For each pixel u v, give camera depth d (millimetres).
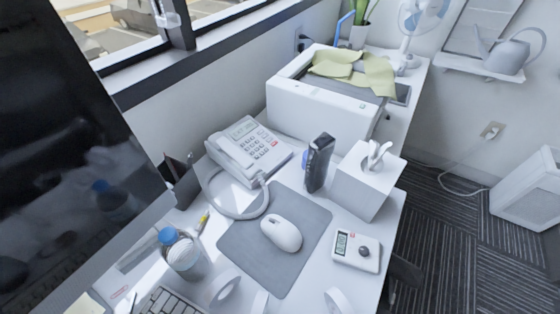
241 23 706
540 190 1156
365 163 534
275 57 916
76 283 351
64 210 298
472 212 1401
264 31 768
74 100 265
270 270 474
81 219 321
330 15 1240
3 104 219
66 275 333
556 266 1149
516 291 1110
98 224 346
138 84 470
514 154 1335
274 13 777
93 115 287
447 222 1356
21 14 208
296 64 779
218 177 642
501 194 1349
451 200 1459
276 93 703
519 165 1358
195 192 584
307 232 530
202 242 516
